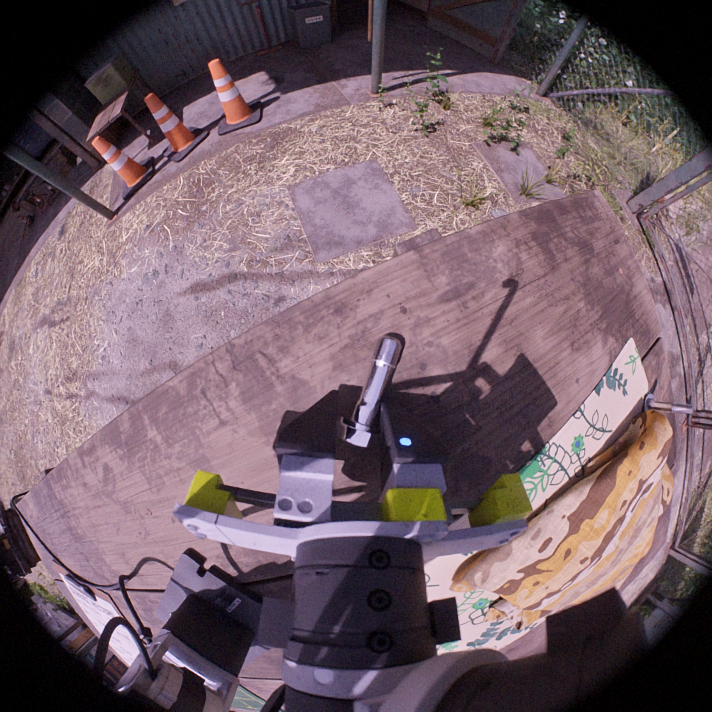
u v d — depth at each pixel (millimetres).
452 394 176
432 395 176
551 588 136
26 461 977
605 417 171
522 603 144
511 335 177
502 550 154
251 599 160
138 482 174
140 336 1004
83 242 1041
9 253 1083
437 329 178
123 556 170
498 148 1025
